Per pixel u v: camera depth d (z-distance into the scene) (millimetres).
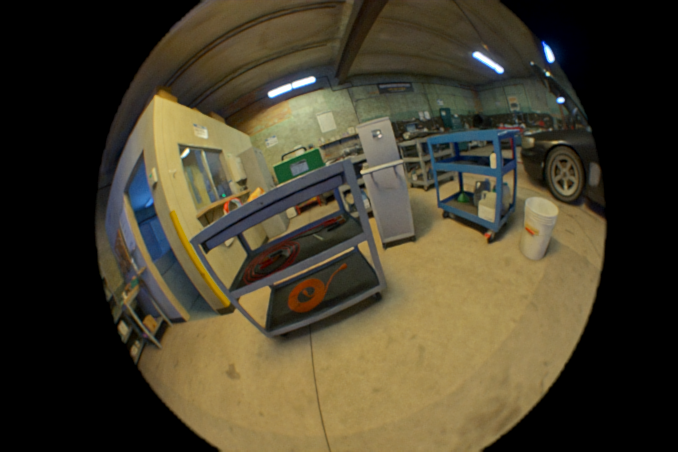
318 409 373
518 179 1494
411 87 3885
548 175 711
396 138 4359
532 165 946
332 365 615
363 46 1987
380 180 1178
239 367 587
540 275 416
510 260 684
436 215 1633
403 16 1019
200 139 1261
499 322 434
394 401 358
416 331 660
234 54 1192
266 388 472
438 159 4205
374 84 3646
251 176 2481
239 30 741
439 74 3548
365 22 1129
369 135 1052
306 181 584
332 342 756
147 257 678
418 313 756
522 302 410
